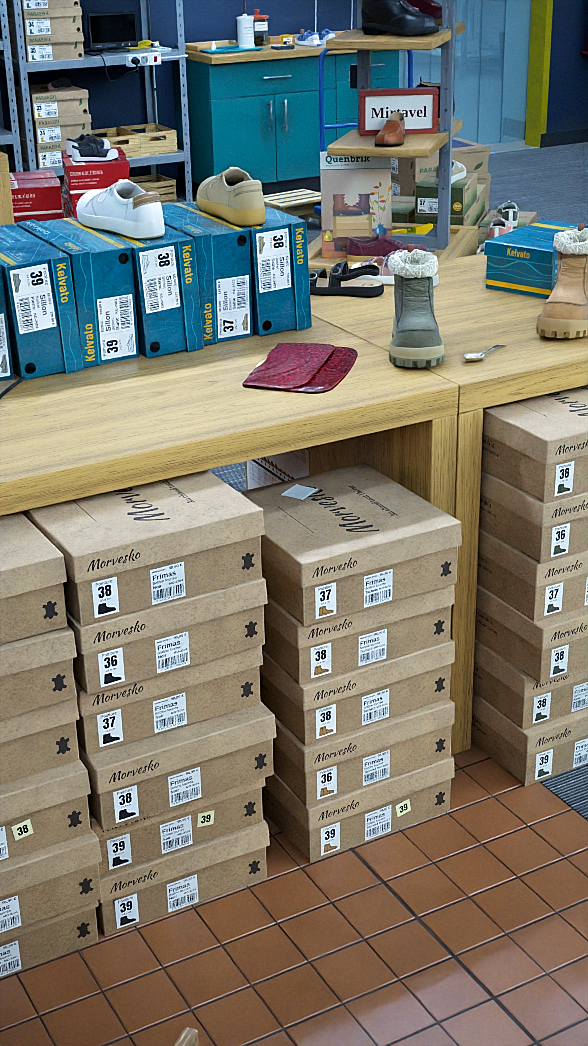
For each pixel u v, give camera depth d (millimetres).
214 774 2322
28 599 2067
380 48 4523
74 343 2605
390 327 2850
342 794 2539
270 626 2471
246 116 7644
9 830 2173
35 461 2221
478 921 2403
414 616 2484
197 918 2424
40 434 2330
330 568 2331
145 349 2687
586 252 2784
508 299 3021
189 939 2376
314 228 7240
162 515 2189
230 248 2715
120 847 2336
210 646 2249
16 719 2134
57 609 2098
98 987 2278
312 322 2893
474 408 2554
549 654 2620
